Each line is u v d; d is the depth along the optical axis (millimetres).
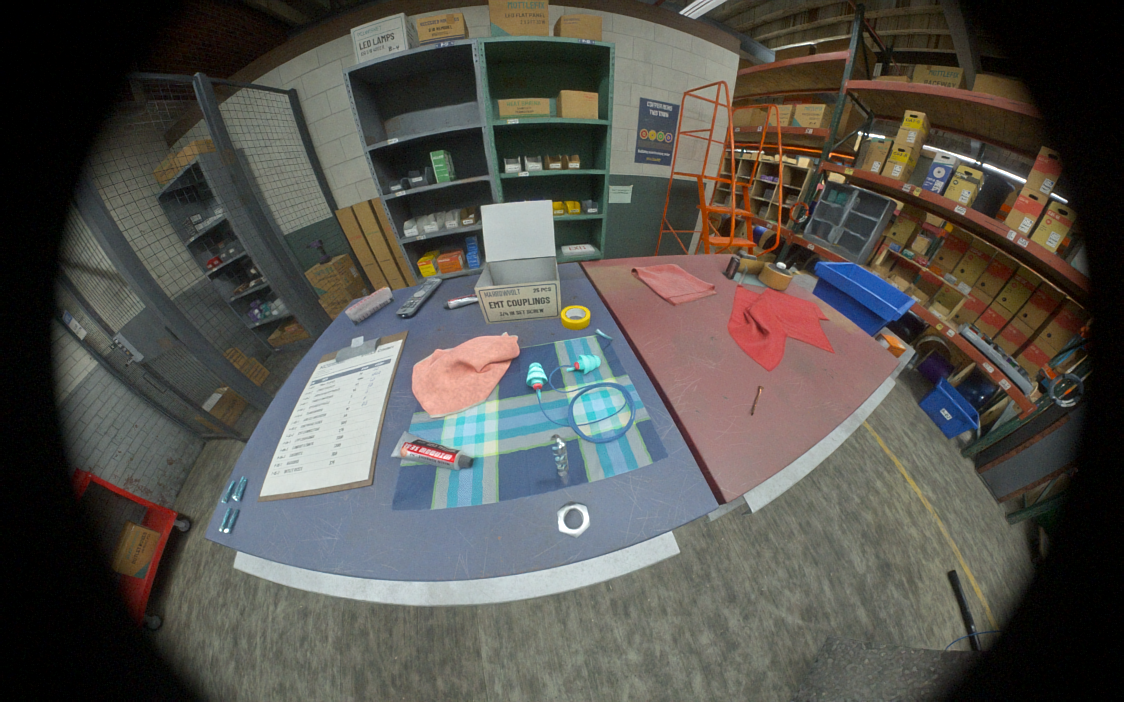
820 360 327
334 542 139
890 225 2470
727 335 389
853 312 489
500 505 195
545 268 479
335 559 127
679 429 270
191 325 371
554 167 1429
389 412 271
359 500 178
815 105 1301
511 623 553
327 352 365
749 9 1483
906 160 739
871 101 878
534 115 1173
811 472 890
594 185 1849
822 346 355
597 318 433
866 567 438
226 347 1128
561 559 159
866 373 290
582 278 570
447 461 207
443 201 1695
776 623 429
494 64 1076
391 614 496
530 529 179
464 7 734
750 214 1609
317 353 362
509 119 1125
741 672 325
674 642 474
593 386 282
